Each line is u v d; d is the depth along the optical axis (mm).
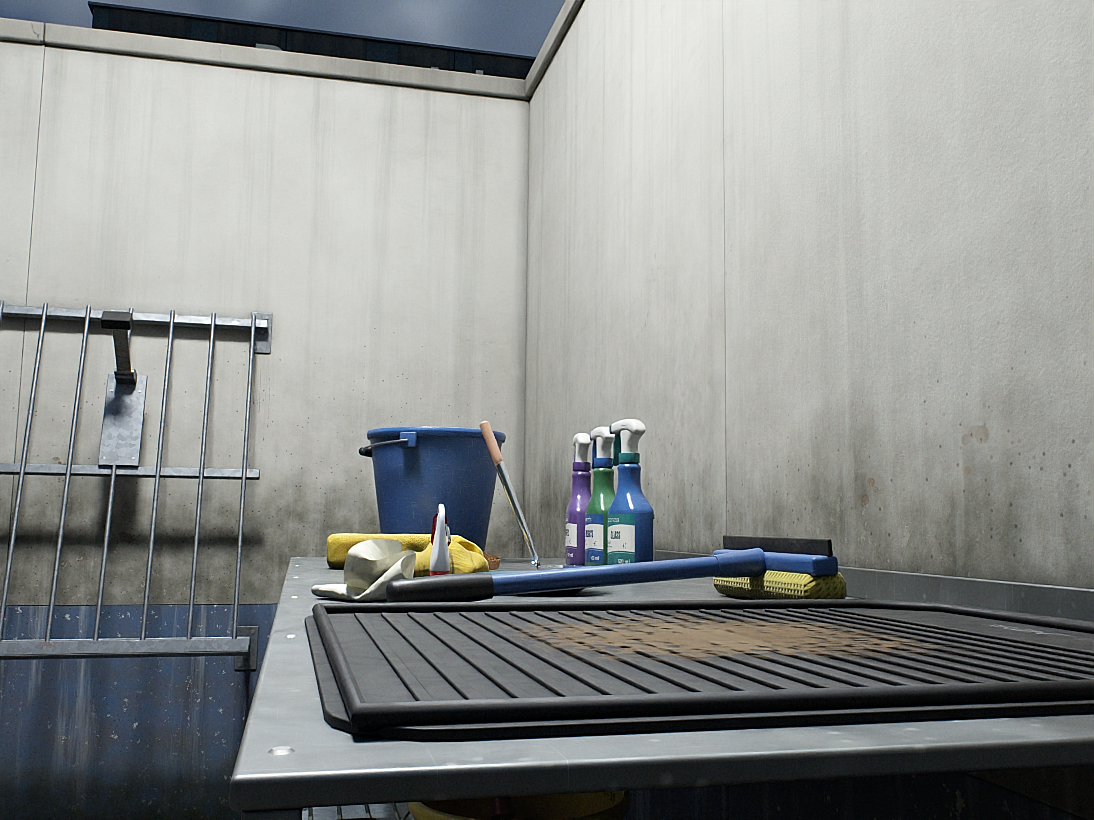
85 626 2714
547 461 2751
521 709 403
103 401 2785
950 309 1047
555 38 2779
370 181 3031
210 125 2936
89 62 2873
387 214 3033
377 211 3027
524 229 3132
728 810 1530
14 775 2635
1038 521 910
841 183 1274
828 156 1309
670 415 1838
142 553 2767
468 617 807
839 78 1289
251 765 345
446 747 376
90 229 2826
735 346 1570
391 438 1940
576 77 2607
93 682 2704
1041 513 907
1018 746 401
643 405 1987
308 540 2876
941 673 537
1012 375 951
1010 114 968
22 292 2766
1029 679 531
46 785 2650
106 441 2644
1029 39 946
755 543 1130
